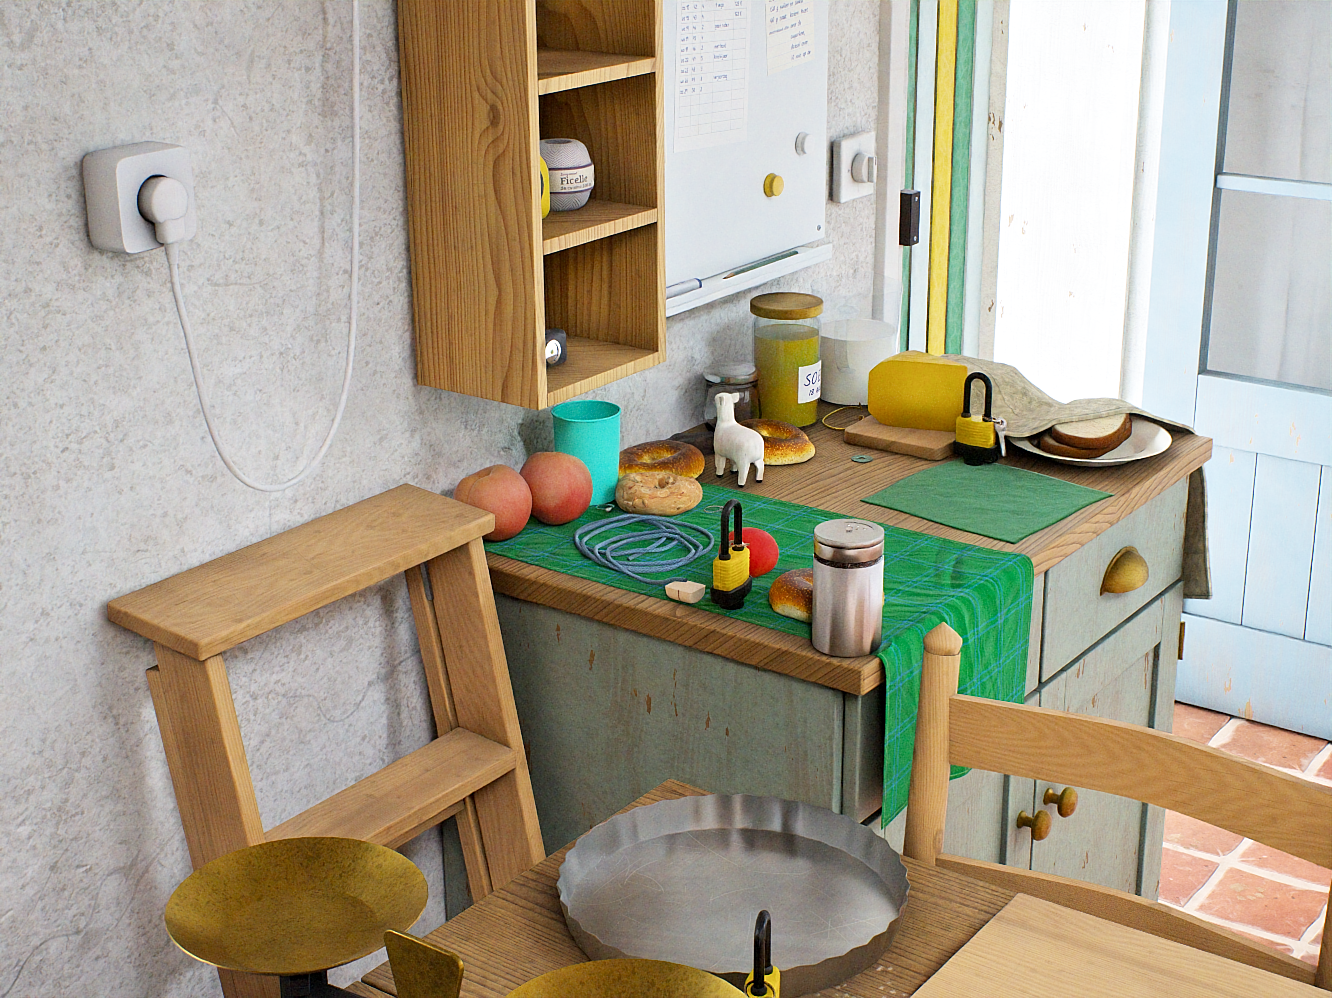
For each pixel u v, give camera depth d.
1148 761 1.624
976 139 3.656
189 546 1.881
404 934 1.267
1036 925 1.581
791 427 2.407
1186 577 2.512
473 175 1.956
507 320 1.982
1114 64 3.516
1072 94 3.577
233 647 1.952
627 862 1.713
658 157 2.069
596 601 2.000
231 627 1.770
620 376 2.089
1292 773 3.489
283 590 1.842
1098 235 3.623
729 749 1.968
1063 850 2.370
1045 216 3.673
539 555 2.097
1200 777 1.600
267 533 1.959
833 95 2.628
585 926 1.619
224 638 1.763
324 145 1.923
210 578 1.857
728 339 2.540
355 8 1.865
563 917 1.634
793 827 1.755
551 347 2.065
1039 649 2.185
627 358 2.112
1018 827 2.225
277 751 2.030
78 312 1.730
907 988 1.537
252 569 1.879
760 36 2.441
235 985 1.871
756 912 1.637
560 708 2.088
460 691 2.087
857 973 1.551
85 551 1.785
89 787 1.842
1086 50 3.539
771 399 2.467
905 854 1.734
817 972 1.521
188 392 1.844
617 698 2.037
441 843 2.271
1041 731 1.664
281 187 1.892
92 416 1.762
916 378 2.409
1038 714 1.660
